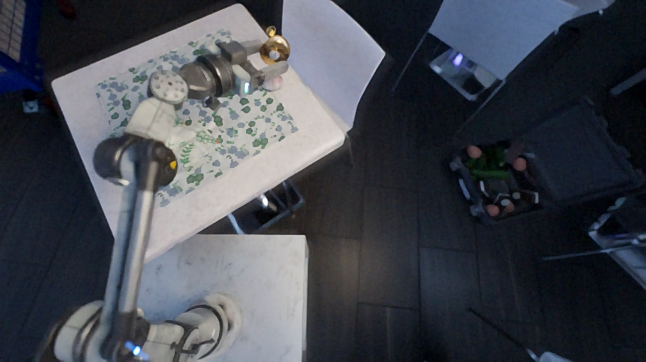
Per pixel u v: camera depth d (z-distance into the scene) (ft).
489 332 3.865
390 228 4.353
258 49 1.387
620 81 5.576
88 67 2.229
